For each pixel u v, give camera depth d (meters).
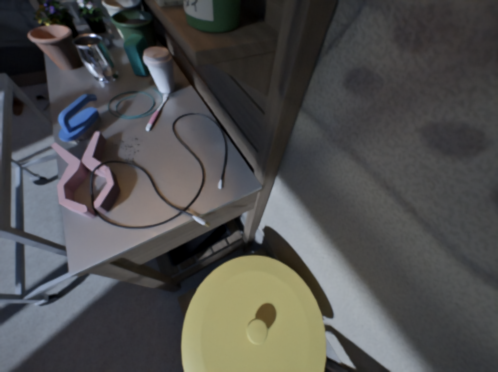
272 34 0.278
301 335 0.477
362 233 0.350
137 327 0.978
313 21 0.233
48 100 1.767
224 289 0.516
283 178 0.522
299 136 0.396
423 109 0.204
